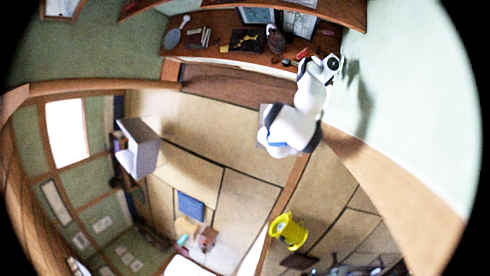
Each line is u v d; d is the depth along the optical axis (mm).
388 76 259
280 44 793
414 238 73
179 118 2068
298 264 1929
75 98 1385
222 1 545
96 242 1982
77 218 1537
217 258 2744
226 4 560
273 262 2189
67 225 1195
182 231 2360
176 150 2238
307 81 459
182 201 2421
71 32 357
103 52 736
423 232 60
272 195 1842
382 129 280
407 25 118
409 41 133
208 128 1931
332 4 391
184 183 2362
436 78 75
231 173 1974
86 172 1895
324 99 415
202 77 1789
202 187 2230
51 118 991
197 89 1854
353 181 1420
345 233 1573
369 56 375
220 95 1764
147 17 953
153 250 3027
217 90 1762
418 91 137
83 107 1607
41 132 791
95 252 1856
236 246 2369
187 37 1091
